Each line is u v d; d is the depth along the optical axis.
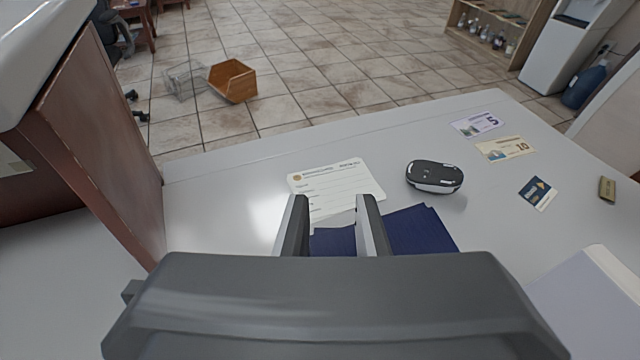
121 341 0.060
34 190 0.379
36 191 0.382
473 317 0.055
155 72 2.287
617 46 1.999
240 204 0.457
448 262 0.071
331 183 0.493
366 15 3.494
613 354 0.193
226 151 0.540
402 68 2.463
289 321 0.057
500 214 0.459
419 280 0.066
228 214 0.442
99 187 0.228
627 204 0.483
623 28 1.951
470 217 0.454
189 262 0.073
